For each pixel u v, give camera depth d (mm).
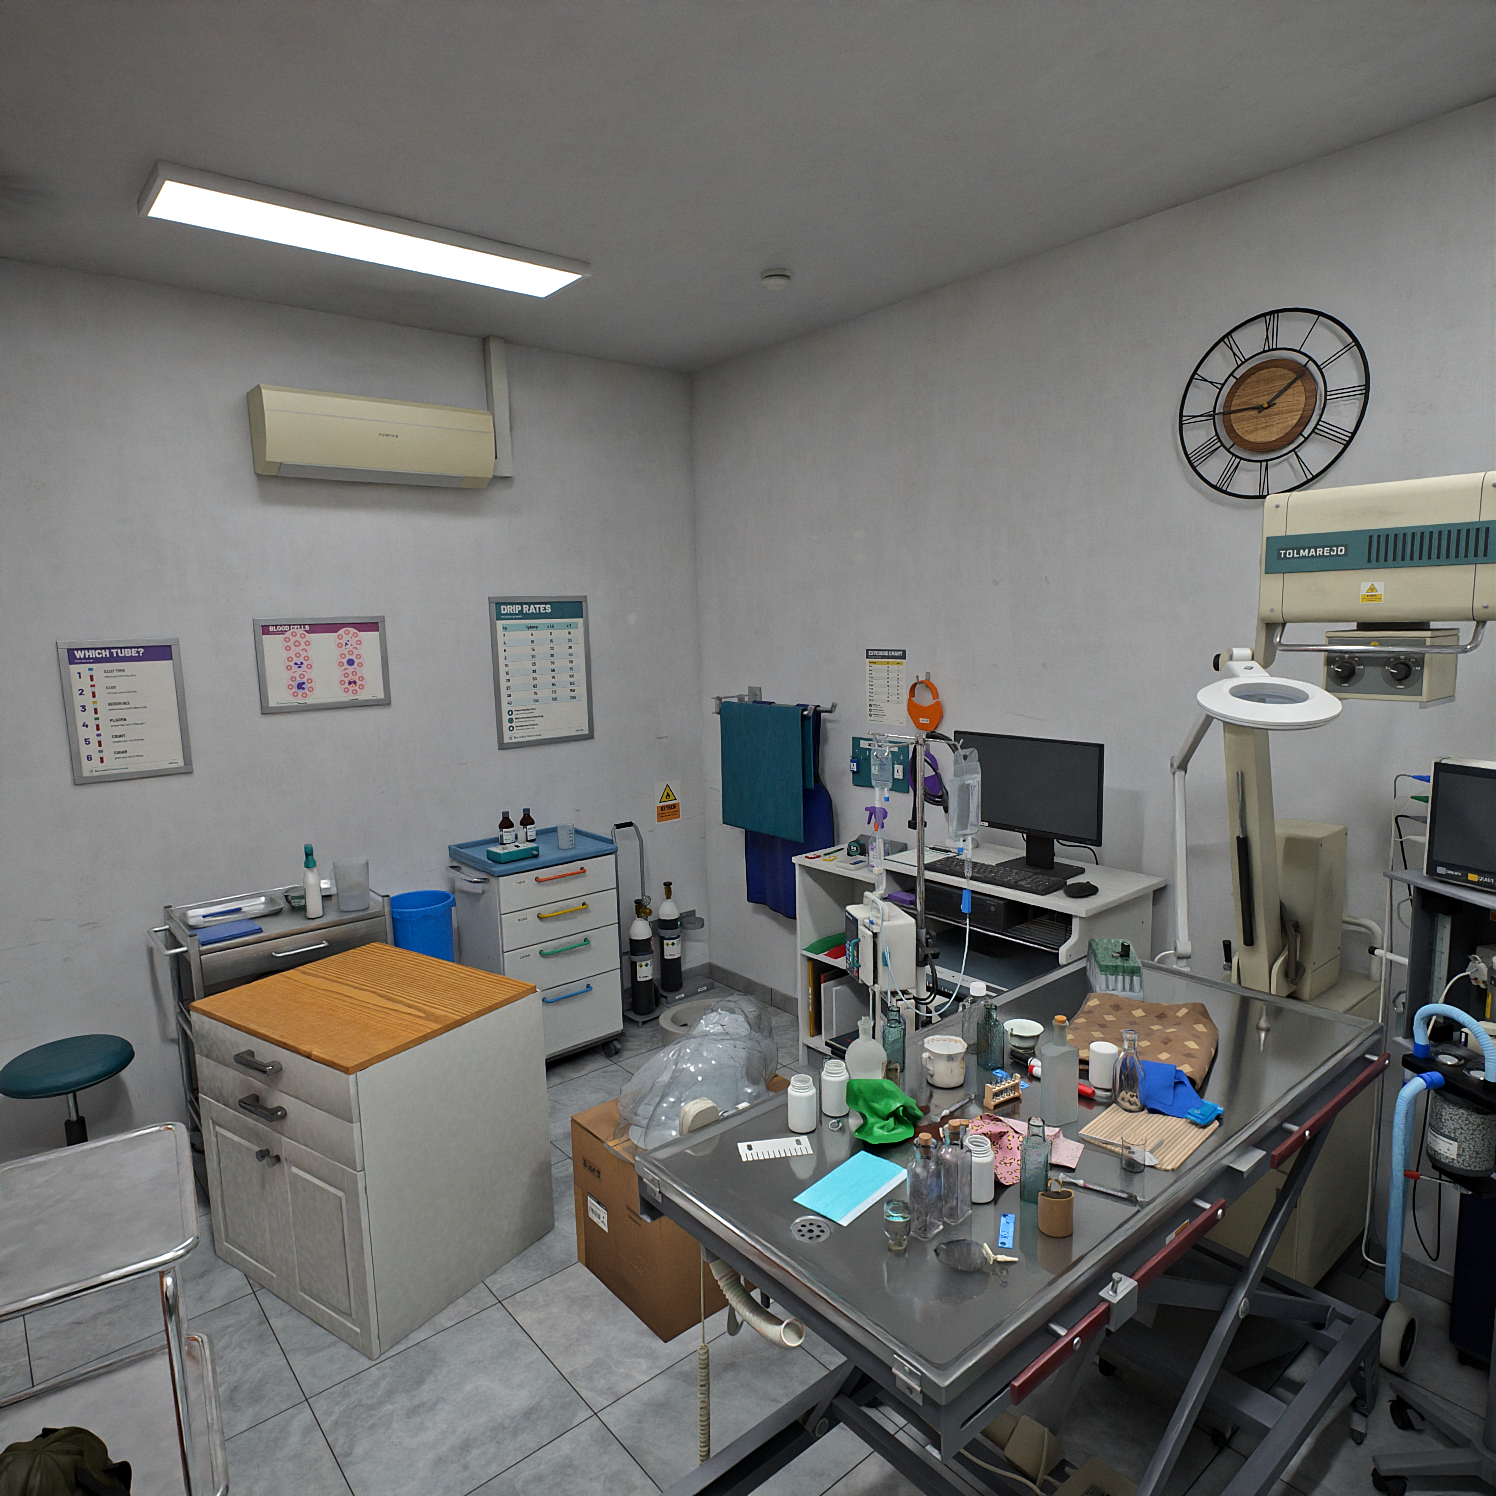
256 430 3321
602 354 4162
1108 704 3101
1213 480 2773
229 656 3407
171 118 2145
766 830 4108
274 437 3254
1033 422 3193
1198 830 2921
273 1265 2685
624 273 3188
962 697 3540
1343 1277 2456
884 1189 1469
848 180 2543
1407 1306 2339
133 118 2141
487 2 1772
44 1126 3185
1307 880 2365
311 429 3324
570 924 3869
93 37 1845
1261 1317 2176
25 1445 1000
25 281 2953
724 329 3844
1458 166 2268
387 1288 2460
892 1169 1520
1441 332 2328
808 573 4083
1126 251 2892
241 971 3081
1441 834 1906
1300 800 2690
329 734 3648
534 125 2217
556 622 4208
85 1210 1591
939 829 3693
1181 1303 1601
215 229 2659
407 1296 2513
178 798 3346
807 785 3968
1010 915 2918
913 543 3635
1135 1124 1630
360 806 3747
